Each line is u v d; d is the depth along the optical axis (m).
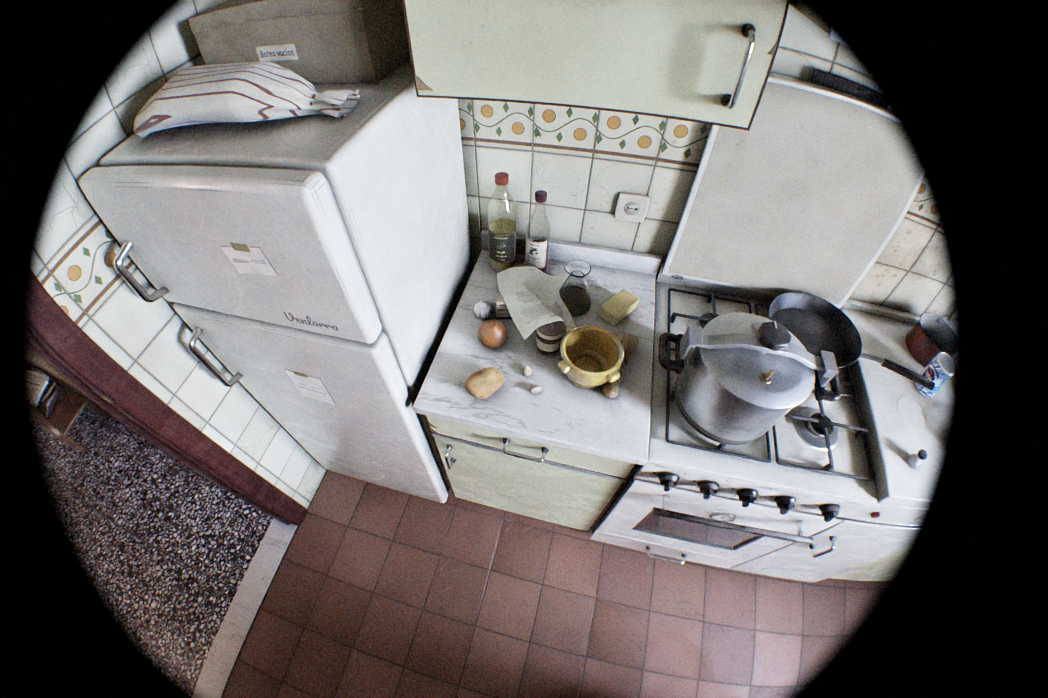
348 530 1.587
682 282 1.153
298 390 1.034
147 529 1.581
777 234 0.941
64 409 1.749
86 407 1.977
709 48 0.478
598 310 1.088
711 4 0.436
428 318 0.997
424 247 0.888
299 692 1.232
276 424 1.365
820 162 0.784
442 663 1.296
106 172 0.585
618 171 0.974
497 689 1.242
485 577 1.468
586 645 1.314
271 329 0.814
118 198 0.599
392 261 0.754
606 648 1.304
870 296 1.015
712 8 0.440
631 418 0.889
